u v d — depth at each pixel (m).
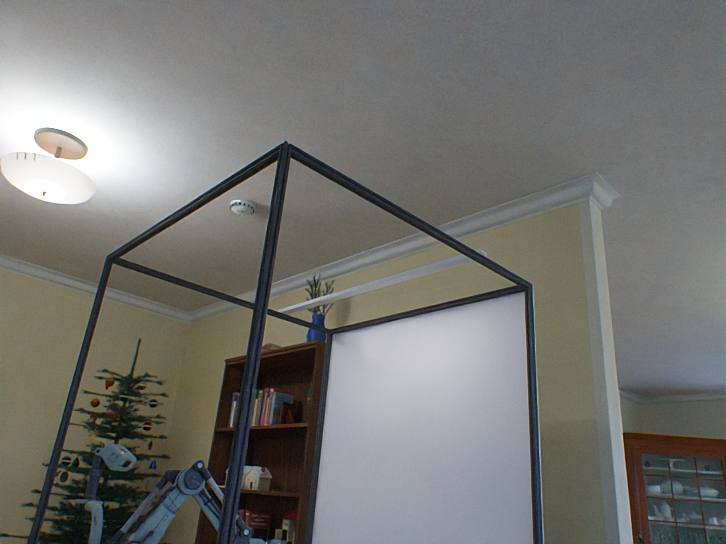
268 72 2.093
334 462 2.221
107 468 3.690
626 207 2.789
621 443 2.230
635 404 6.920
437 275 3.111
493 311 1.901
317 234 3.347
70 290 4.413
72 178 2.474
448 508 1.778
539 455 1.615
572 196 2.616
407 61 1.987
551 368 2.444
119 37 1.983
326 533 2.126
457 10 1.766
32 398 4.055
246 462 3.660
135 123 2.453
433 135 2.371
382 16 1.811
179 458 4.450
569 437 2.288
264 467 3.575
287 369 3.702
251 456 3.696
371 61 2.001
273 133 2.445
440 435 1.893
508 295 1.878
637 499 5.824
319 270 3.831
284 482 3.389
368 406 2.185
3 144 2.689
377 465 2.052
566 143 2.351
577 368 2.360
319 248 3.532
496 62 1.958
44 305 4.253
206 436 4.271
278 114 2.320
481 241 2.965
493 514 1.660
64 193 2.546
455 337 1.984
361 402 2.221
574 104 2.126
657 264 3.370
